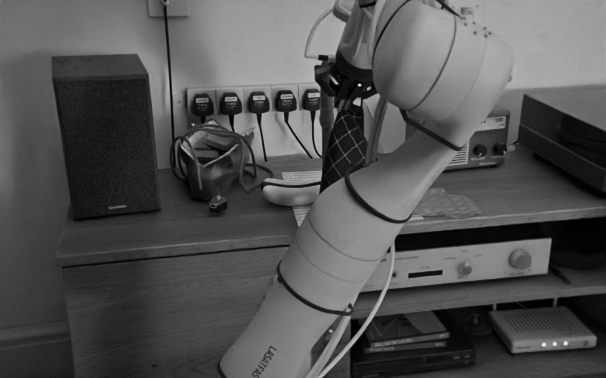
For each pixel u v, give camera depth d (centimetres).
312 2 162.3
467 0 169.0
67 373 180.6
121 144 131.1
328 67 109.6
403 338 155.9
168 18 157.0
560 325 168.8
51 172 163.7
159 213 137.7
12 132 158.9
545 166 163.1
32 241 168.6
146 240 126.3
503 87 61.8
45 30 152.9
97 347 128.5
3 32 151.5
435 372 157.0
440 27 59.8
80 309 125.2
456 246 146.8
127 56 143.6
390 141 178.7
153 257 124.6
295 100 164.1
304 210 138.5
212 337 132.9
